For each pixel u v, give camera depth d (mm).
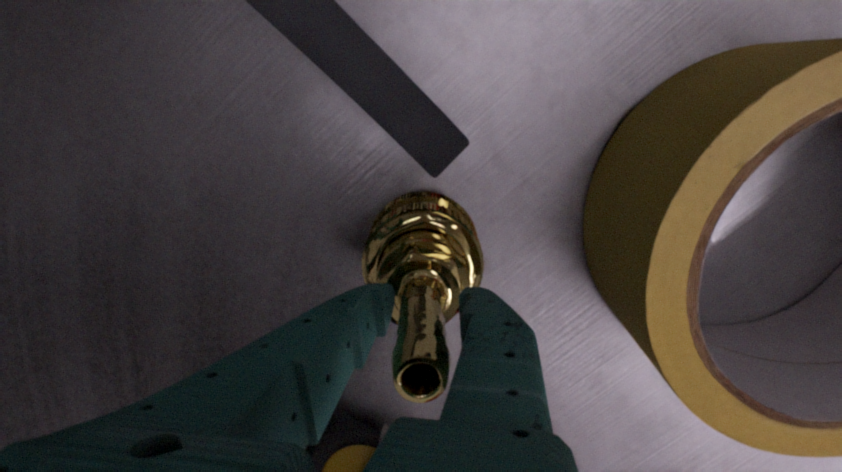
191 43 142
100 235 159
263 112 148
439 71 145
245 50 143
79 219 157
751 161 105
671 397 179
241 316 168
